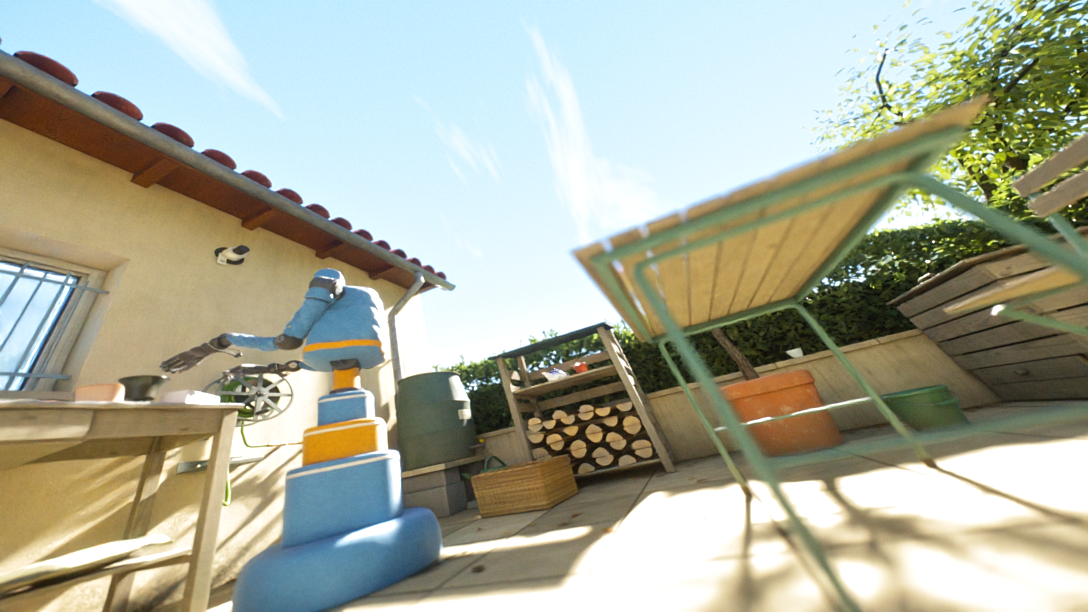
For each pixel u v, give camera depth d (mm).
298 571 893
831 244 809
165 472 1488
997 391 1680
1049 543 480
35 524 1159
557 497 1604
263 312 2249
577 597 629
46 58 1522
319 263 2905
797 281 1027
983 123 2554
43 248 1597
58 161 1715
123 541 1108
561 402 2516
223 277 2137
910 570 488
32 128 1672
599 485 1876
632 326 1115
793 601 477
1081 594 377
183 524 1456
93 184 1794
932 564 491
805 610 452
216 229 2258
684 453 2127
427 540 1086
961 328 1654
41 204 1579
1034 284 652
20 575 869
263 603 859
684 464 1947
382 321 1535
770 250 760
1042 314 1305
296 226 2635
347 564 917
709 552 698
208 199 2250
